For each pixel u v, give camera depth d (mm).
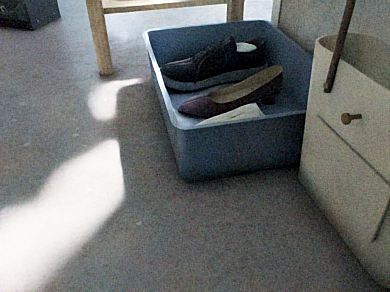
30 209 613
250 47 916
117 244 552
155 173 680
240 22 964
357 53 540
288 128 622
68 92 938
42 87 962
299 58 811
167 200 624
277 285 493
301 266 516
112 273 512
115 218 593
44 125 817
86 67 1056
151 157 718
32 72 1036
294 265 517
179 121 800
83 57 1114
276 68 828
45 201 627
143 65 1060
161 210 606
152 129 796
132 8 943
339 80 468
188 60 919
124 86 959
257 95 809
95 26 930
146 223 584
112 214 601
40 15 1321
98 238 562
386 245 449
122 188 649
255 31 988
